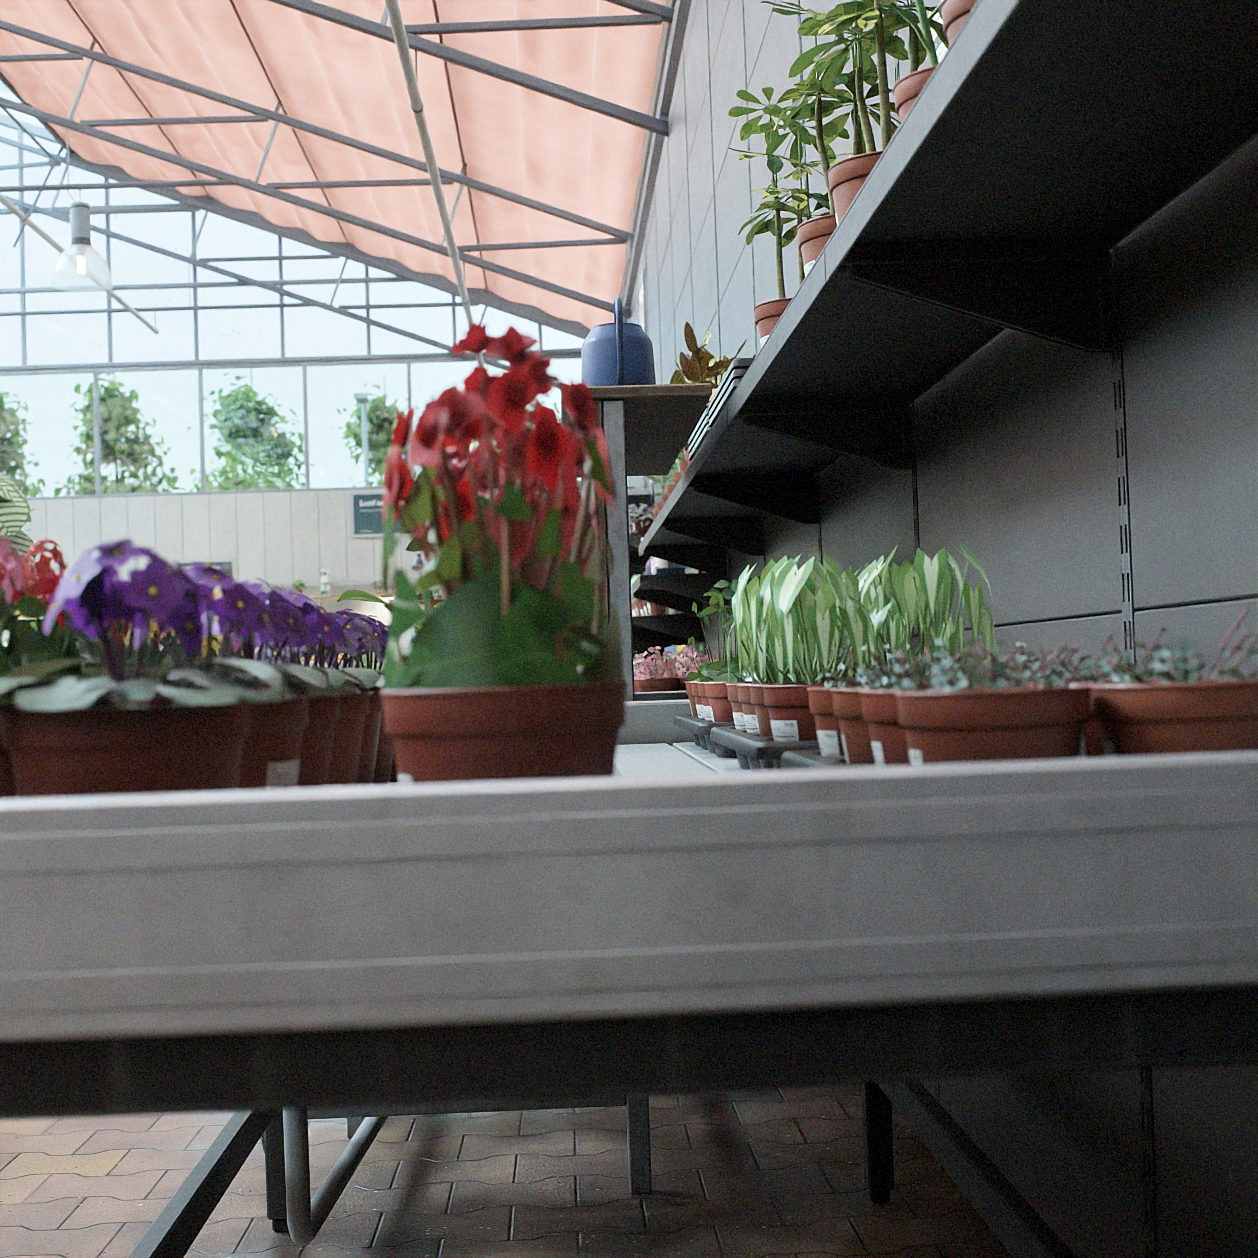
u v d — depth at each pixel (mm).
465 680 766
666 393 2661
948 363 2410
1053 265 1727
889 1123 2544
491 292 15586
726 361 3815
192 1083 720
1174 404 1581
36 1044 718
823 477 3659
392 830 699
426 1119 3136
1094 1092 1891
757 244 4638
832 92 2130
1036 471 2044
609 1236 2444
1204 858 715
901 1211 2508
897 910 709
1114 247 1728
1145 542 1673
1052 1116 2061
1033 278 1726
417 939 700
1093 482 1829
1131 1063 739
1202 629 1531
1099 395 1798
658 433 3072
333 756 1290
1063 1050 738
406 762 786
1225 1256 1519
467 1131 3043
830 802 709
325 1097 723
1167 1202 1668
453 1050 726
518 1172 2779
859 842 709
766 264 4465
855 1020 734
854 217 1553
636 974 702
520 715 758
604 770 793
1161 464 1621
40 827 694
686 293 7042
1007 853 712
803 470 3670
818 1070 733
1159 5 1097
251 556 15434
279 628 1131
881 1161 2542
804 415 2721
